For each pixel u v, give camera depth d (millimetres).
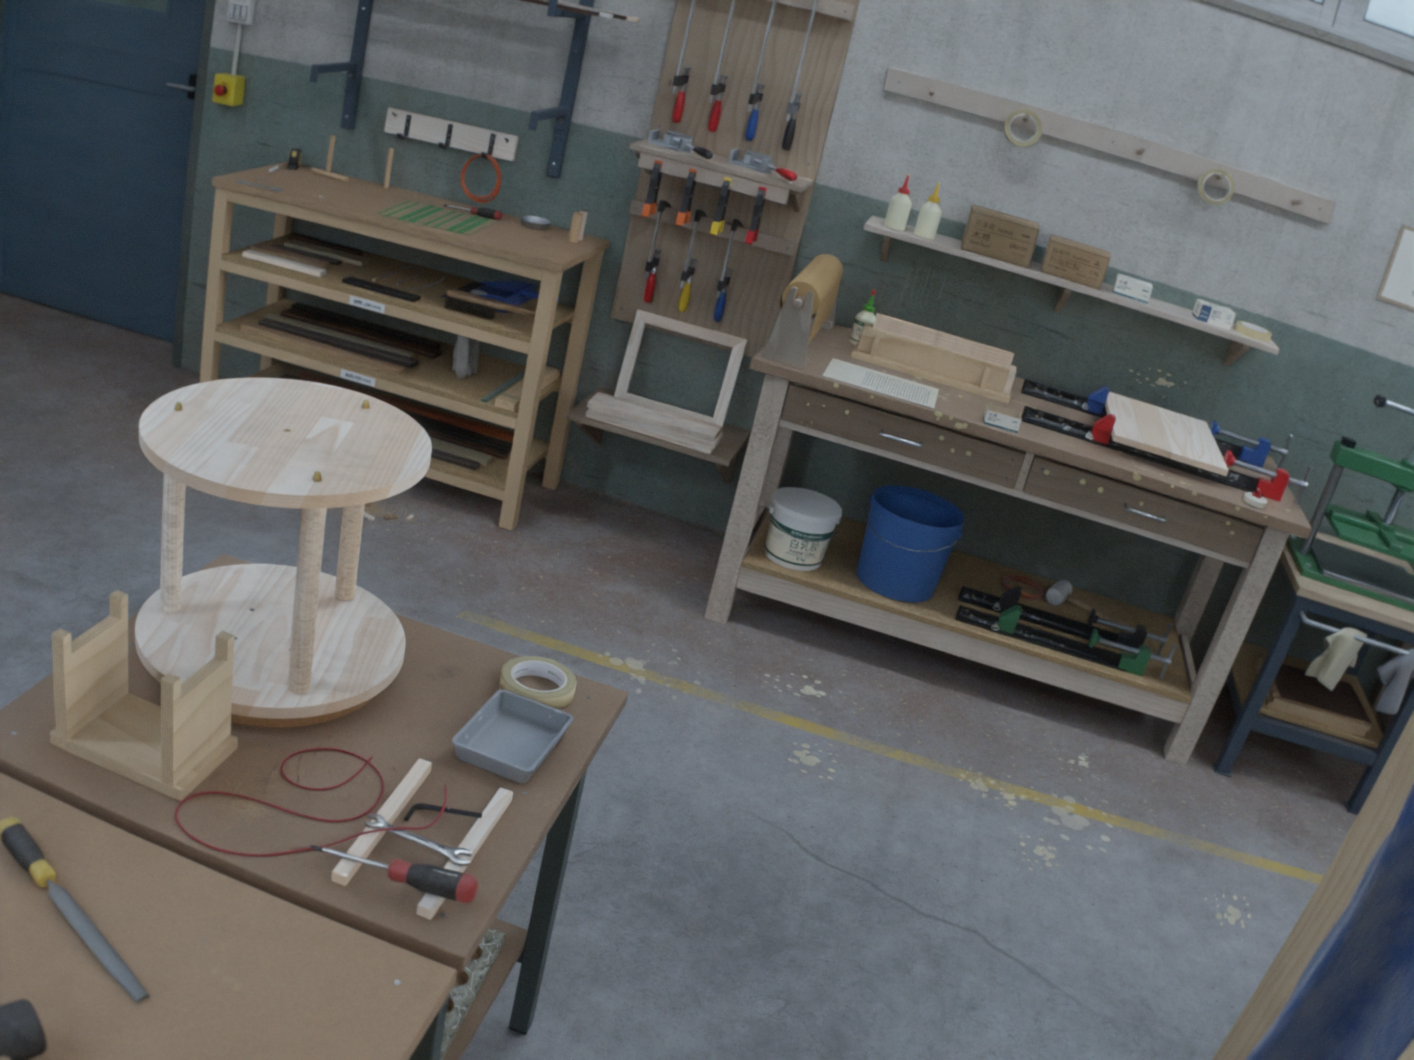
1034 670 3470
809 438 4011
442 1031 1456
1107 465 3159
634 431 3818
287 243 4003
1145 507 3214
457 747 1622
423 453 1622
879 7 3473
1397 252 3329
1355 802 3373
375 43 3878
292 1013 1190
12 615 2880
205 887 1316
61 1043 1075
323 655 1694
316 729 1623
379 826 1452
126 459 3761
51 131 4513
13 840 1262
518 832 1530
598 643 3401
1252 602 3227
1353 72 3189
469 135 3897
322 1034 1175
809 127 3636
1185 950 2687
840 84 3584
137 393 4229
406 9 3812
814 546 3554
